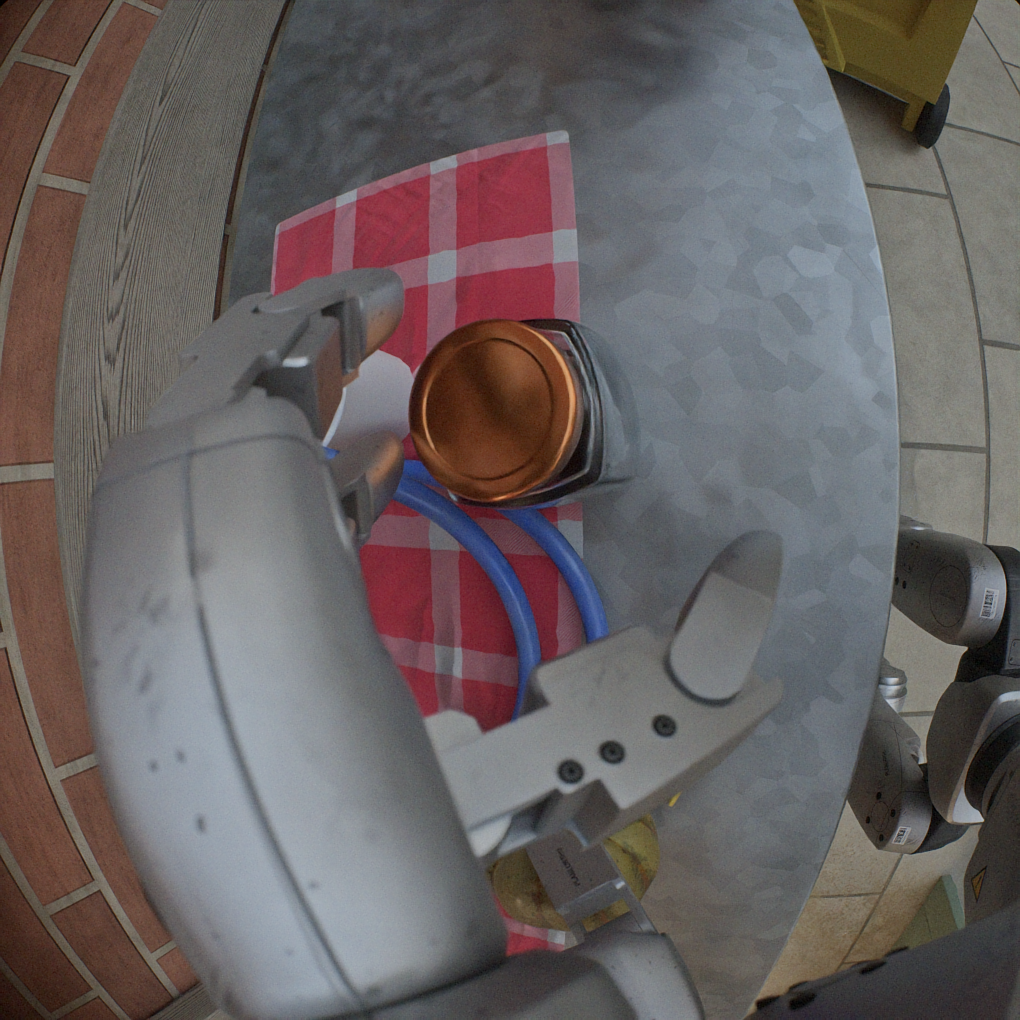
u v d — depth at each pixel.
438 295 0.287
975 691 0.280
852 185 0.191
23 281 0.220
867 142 0.775
